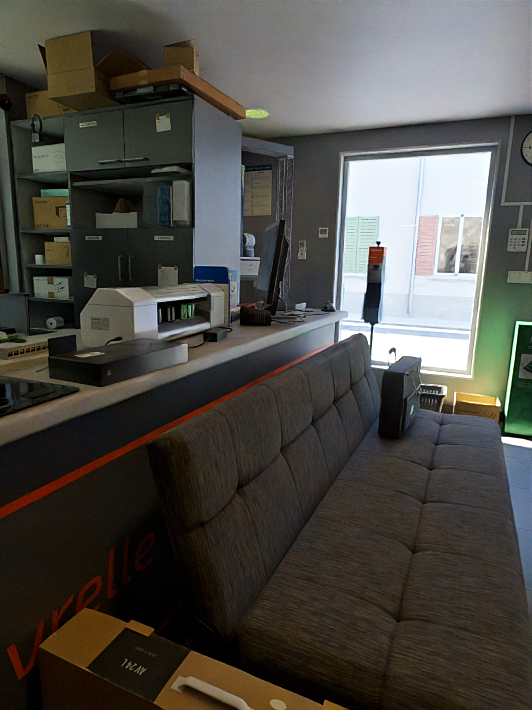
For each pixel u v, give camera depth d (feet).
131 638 2.872
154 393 3.743
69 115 8.284
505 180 10.689
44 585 2.907
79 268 8.733
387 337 27.491
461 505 4.738
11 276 9.601
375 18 6.528
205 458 3.206
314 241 12.836
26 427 2.396
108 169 8.143
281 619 3.133
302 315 7.470
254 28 6.887
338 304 13.124
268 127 11.820
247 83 8.984
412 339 26.954
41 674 2.832
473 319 11.746
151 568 3.961
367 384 7.632
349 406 6.493
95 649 2.784
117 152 7.929
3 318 8.534
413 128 11.329
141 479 3.704
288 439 4.546
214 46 7.489
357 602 3.321
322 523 4.325
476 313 11.694
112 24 6.873
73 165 8.369
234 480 3.538
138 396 3.561
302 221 12.879
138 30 7.032
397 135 11.504
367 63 7.973
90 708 2.681
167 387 3.900
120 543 3.547
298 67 8.202
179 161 7.466
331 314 7.739
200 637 3.162
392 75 8.444
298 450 4.691
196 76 7.161
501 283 11.122
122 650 2.782
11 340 3.596
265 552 3.726
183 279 7.822
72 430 2.985
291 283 13.328
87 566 3.242
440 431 6.917
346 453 6.004
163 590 4.169
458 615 3.217
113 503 3.425
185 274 7.788
